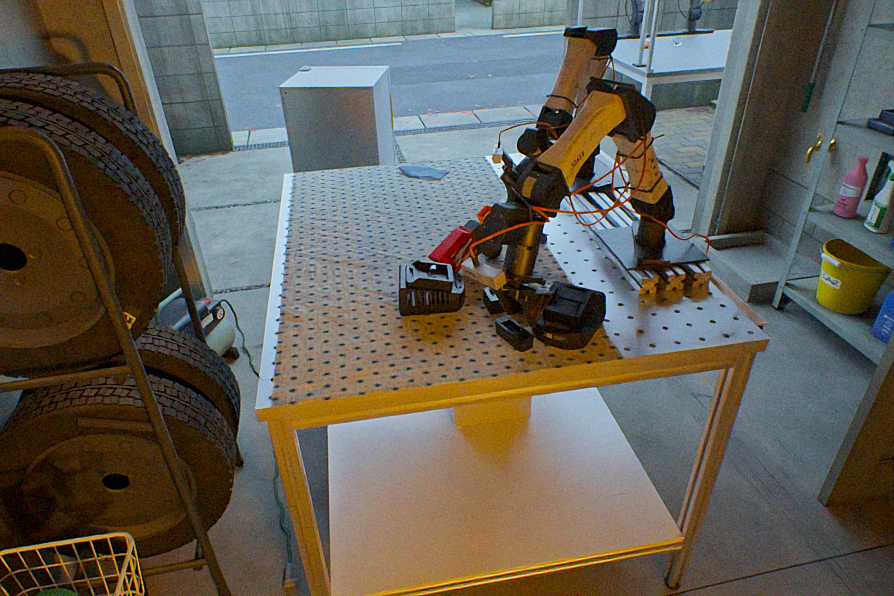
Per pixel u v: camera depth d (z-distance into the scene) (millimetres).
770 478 1968
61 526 1527
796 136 2941
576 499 1639
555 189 1053
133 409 1385
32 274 1194
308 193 1874
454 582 1463
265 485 2006
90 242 1071
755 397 2288
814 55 2770
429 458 1777
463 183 1904
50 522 1507
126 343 1188
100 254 1098
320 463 2079
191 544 1826
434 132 5135
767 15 2641
